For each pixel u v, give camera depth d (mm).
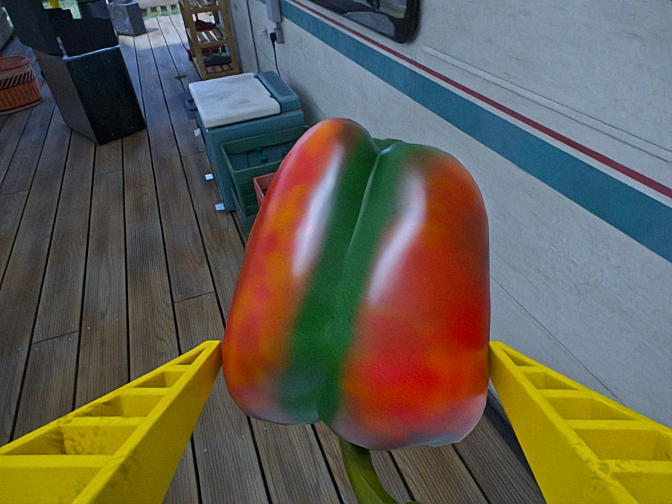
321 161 122
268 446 1204
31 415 1338
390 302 110
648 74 605
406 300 110
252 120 1915
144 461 88
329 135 125
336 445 1190
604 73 664
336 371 114
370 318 110
